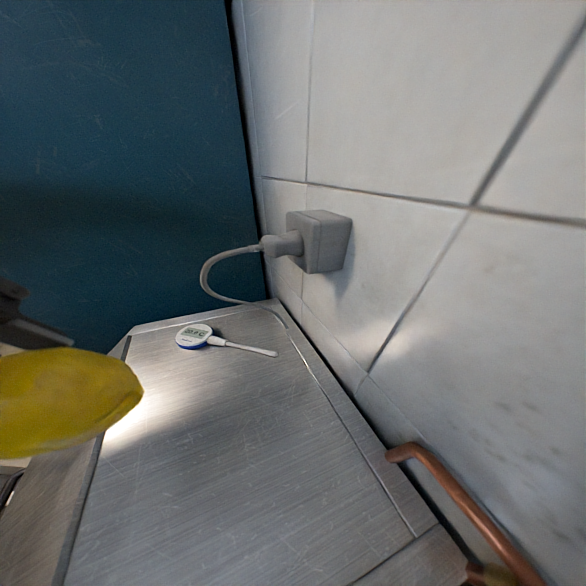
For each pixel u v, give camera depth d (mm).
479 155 101
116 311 530
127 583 175
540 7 74
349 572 180
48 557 194
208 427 279
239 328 447
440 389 168
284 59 217
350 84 154
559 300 92
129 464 244
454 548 191
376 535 198
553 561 130
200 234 469
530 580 129
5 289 130
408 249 154
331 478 234
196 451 255
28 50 248
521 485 133
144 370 355
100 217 384
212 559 185
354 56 144
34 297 439
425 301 155
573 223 85
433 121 114
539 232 91
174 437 268
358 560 185
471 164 105
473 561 198
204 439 266
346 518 207
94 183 349
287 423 283
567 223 86
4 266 385
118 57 273
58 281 434
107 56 270
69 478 253
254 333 434
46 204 346
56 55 257
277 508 213
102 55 268
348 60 149
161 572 179
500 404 129
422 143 122
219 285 586
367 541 195
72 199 353
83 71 271
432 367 169
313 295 349
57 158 315
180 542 194
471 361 138
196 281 551
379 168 154
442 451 189
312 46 176
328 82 173
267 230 476
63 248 397
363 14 130
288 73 219
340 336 305
